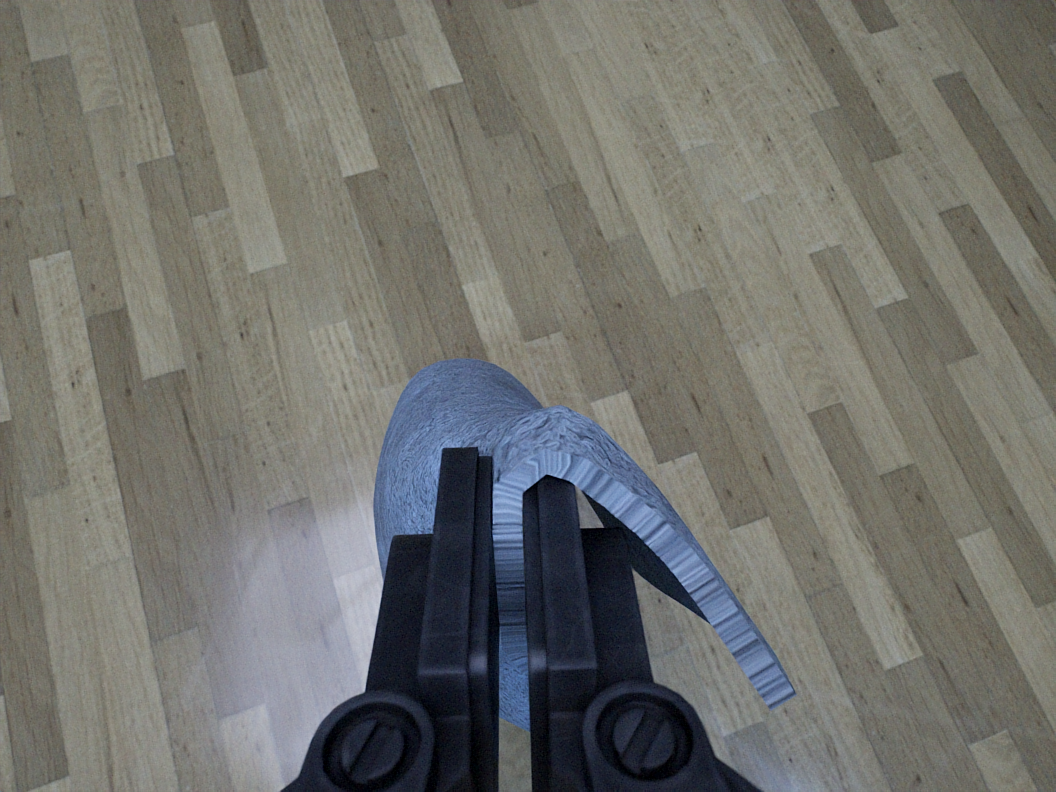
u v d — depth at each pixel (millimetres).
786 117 341
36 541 268
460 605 82
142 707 254
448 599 83
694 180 328
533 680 79
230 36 339
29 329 292
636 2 356
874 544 283
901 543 284
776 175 331
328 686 259
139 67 331
